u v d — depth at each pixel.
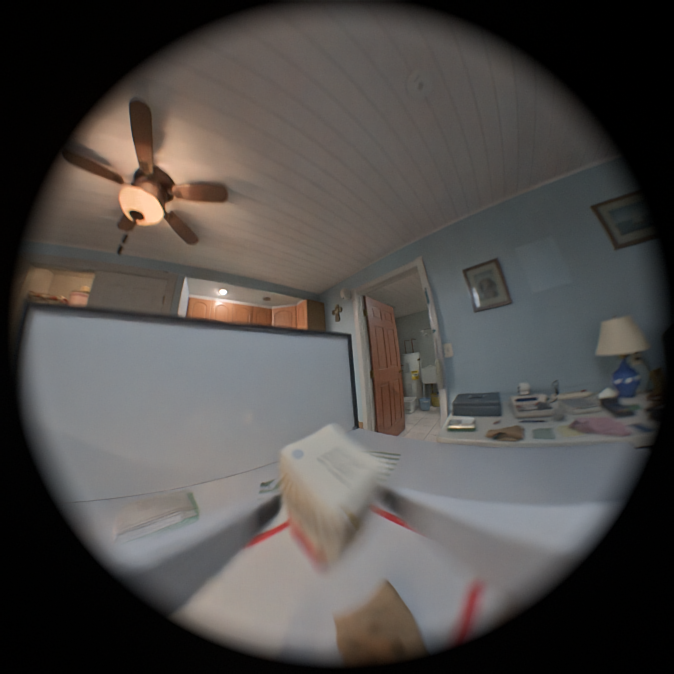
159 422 0.326
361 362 1.853
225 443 0.457
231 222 1.025
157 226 0.794
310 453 0.064
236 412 0.518
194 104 0.262
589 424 0.229
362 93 0.361
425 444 0.605
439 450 0.530
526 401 0.617
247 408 0.551
